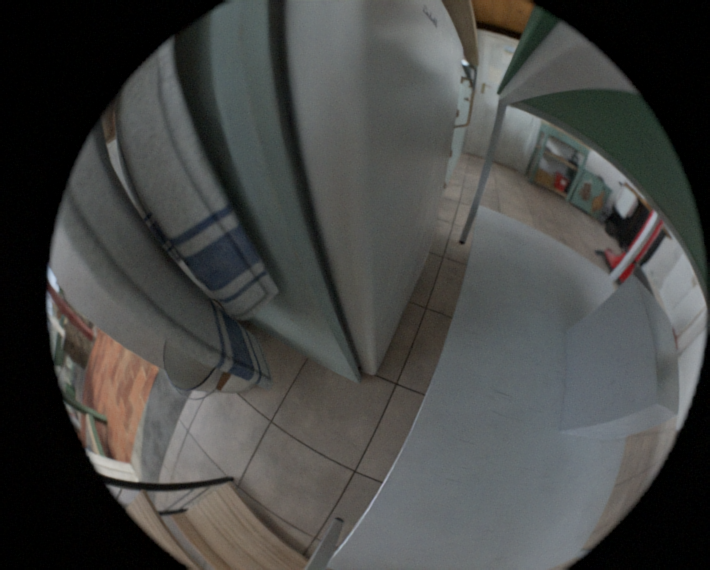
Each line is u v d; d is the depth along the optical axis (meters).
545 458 0.243
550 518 0.128
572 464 0.207
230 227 0.101
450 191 1.292
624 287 0.209
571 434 0.257
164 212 0.062
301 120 0.081
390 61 0.064
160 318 0.065
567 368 0.352
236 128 0.063
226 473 0.364
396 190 0.166
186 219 0.075
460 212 1.125
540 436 0.278
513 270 0.548
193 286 0.120
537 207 1.296
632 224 0.878
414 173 0.199
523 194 1.418
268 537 0.223
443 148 0.328
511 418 0.315
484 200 1.248
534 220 1.155
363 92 0.066
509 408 0.328
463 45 0.198
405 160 0.157
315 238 0.183
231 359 0.132
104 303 0.162
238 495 0.303
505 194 1.358
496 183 1.484
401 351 0.645
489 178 1.541
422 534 0.187
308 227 0.166
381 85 0.072
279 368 0.604
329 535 0.231
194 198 0.072
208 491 0.293
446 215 1.096
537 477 0.220
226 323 0.155
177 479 0.267
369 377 0.597
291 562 0.168
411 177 0.194
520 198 1.352
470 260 0.567
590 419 0.195
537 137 1.350
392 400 0.555
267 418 0.506
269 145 0.075
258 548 0.178
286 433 0.484
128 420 0.310
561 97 0.107
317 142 0.090
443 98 0.195
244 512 0.265
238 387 0.481
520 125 1.403
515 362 0.386
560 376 0.350
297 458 0.441
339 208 0.126
